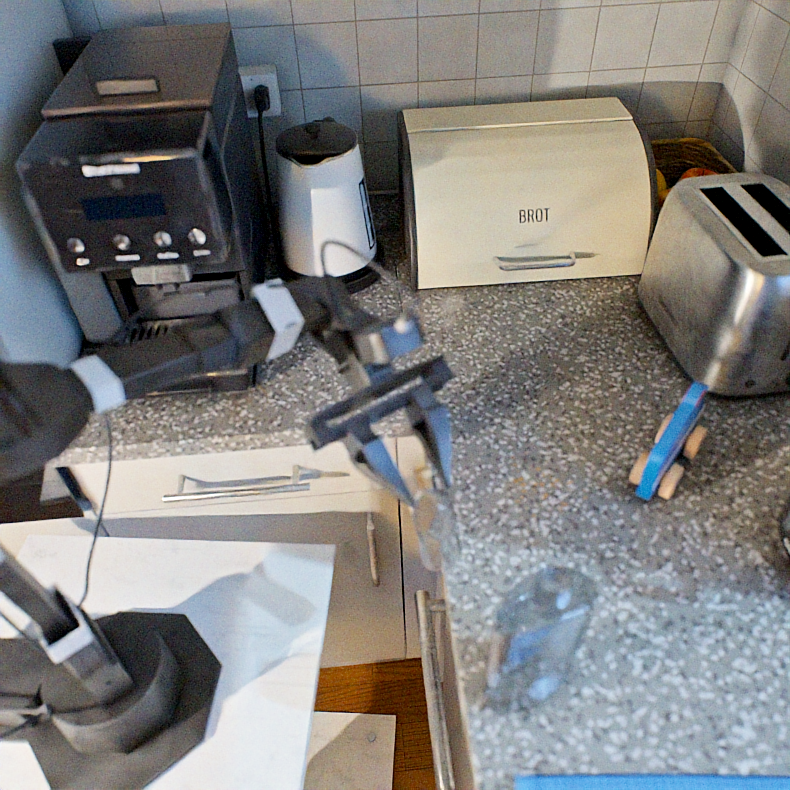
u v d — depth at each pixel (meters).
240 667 0.792
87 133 0.720
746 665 0.636
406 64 1.140
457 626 0.671
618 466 0.809
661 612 0.676
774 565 0.709
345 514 1.051
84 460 0.868
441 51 1.131
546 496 0.781
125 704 0.684
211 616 0.839
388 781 1.388
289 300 0.605
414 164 1.024
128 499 0.978
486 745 0.592
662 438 0.711
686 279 0.872
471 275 1.058
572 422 0.862
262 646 0.810
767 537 0.734
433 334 0.995
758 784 0.561
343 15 1.080
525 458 0.822
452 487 0.794
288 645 0.810
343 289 0.632
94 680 0.636
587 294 1.053
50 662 0.718
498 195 1.017
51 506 0.940
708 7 1.120
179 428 0.874
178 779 0.709
